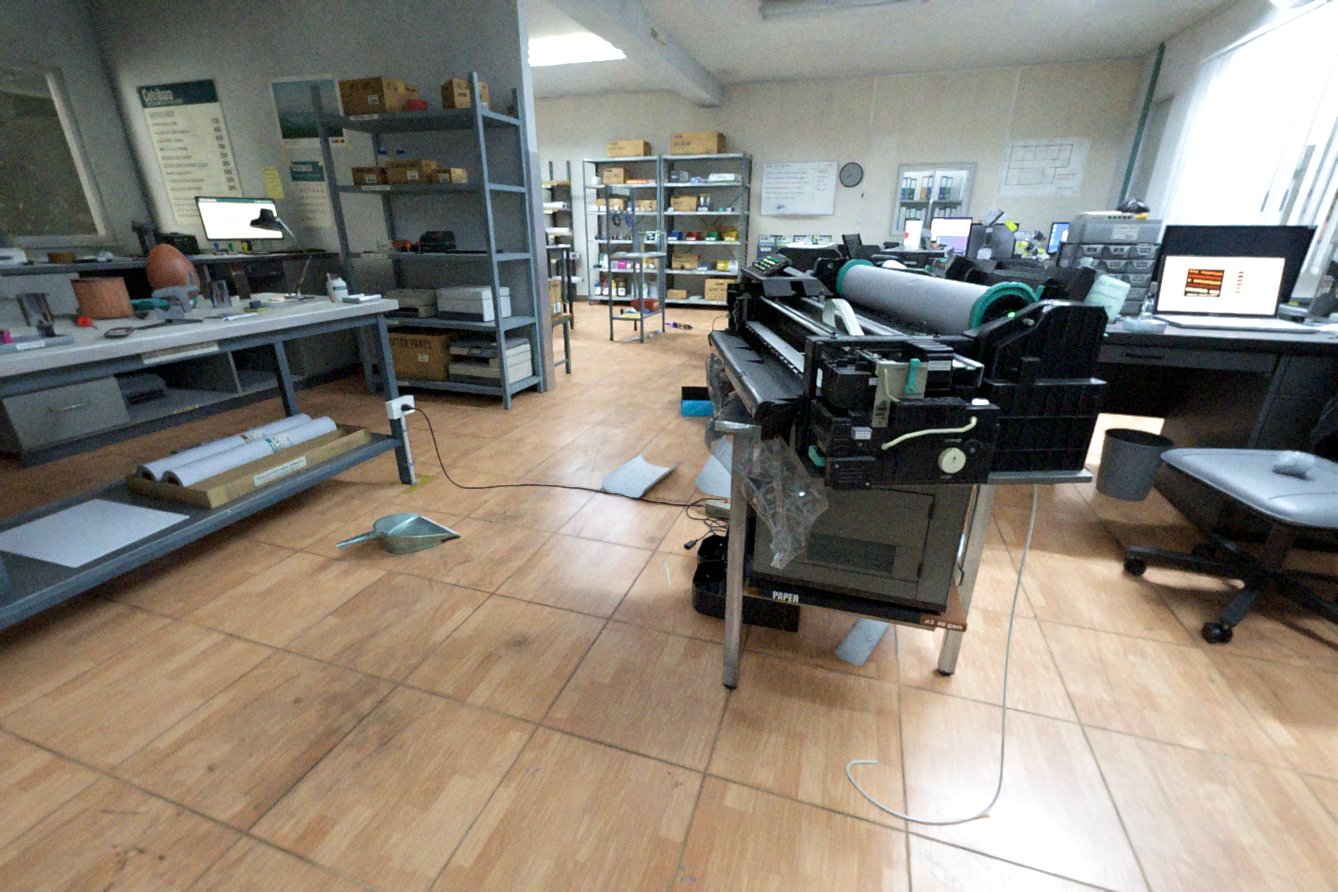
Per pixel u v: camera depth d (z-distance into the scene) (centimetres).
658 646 157.0
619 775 120.1
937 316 98.3
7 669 147.9
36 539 165.6
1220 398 214.4
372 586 182.5
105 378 289.5
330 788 117.0
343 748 126.0
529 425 330.3
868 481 77.0
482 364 369.6
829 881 100.8
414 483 254.3
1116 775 120.5
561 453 289.8
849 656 153.5
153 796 115.2
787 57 601.0
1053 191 652.7
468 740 128.1
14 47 375.3
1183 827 110.1
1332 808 113.8
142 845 106.1
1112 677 146.8
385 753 124.8
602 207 780.8
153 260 185.3
